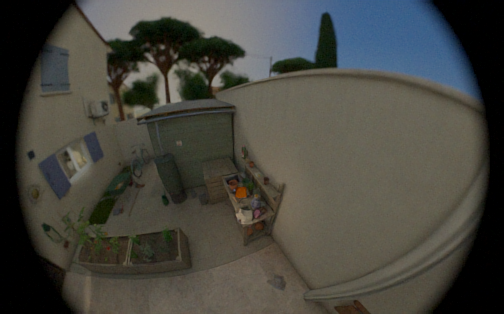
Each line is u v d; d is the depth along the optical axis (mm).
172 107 2419
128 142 3495
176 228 1540
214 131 2686
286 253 1565
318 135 857
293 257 1388
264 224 2005
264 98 1452
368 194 526
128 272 740
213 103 2840
